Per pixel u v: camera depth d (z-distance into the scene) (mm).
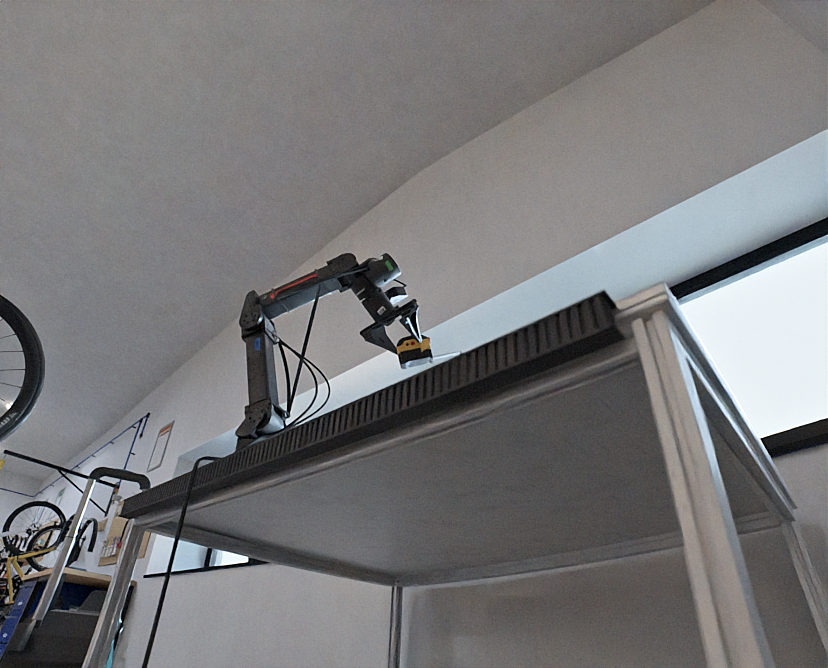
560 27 2365
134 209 3481
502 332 2440
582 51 2459
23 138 2959
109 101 2811
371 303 1117
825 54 1585
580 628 1290
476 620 1518
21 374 5170
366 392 2955
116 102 2821
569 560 1321
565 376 499
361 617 1841
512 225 2379
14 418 1500
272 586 2305
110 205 3436
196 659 2444
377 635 1746
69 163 3132
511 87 2713
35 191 3290
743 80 1793
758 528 1044
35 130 2921
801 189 1659
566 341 468
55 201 3371
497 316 2338
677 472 377
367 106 2942
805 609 976
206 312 4428
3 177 3180
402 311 1122
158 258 3881
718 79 1888
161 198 3421
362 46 2596
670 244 1924
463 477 834
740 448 650
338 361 2878
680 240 1904
